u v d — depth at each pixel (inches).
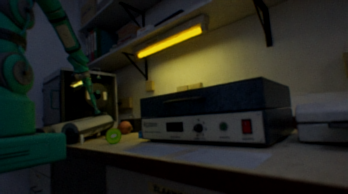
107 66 60.69
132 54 50.68
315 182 8.10
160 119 24.02
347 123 14.41
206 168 11.65
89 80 39.59
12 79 19.58
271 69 32.34
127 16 57.16
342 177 8.46
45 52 58.09
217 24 37.34
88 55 59.79
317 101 28.07
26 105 20.36
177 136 22.06
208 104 19.41
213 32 40.04
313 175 8.95
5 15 20.60
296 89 29.86
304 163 10.96
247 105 16.75
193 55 43.43
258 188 9.59
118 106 62.05
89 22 59.04
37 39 56.88
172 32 37.47
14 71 19.64
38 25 57.49
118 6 51.82
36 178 45.88
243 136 16.87
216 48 39.49
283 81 31.10
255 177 9.70
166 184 16.55
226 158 13.37
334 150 13.63
